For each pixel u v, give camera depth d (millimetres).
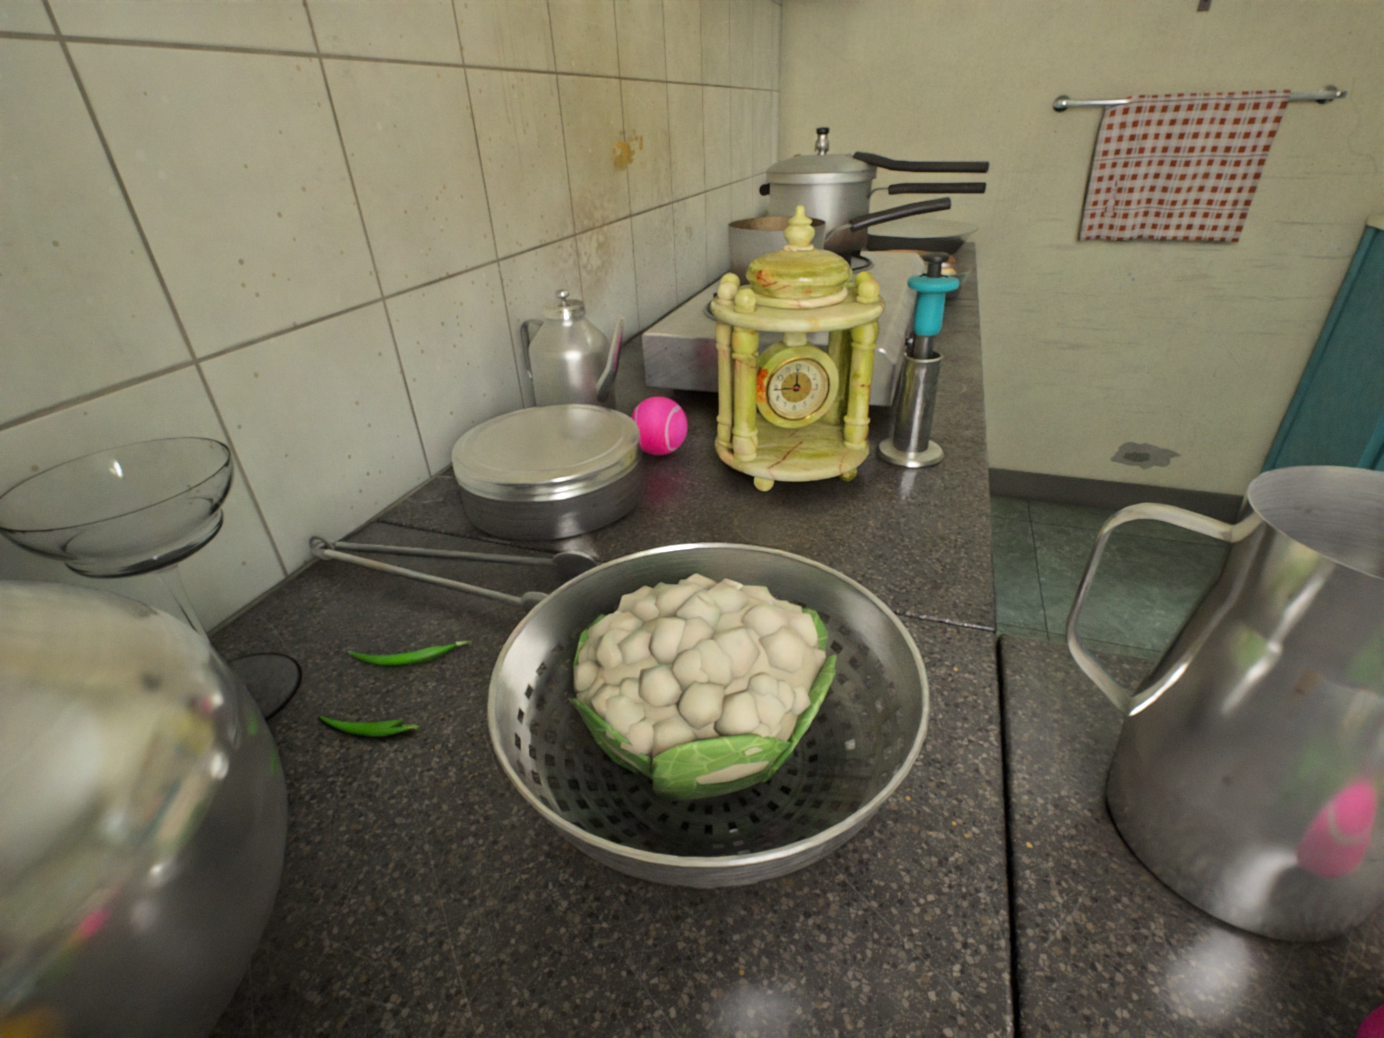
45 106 393
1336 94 1501
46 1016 187
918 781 393
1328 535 314
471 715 451
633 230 1158
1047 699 443
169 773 230
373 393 663
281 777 301
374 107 615
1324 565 243
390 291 665
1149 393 1995
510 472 613
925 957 311
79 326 425
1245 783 284
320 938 328
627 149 1093
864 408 690
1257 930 309
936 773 397
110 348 443
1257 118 1558
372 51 604
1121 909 325
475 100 741
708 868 274
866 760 407
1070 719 428
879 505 669
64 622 247
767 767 346
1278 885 290
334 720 446
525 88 821
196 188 480
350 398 637
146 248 455
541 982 308
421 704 461
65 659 232
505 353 859
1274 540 261
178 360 485
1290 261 1731
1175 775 311
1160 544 2012
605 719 334
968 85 1776
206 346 503
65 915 192
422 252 698
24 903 186
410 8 638
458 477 643
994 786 388
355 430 648
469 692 469
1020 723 427
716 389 890
